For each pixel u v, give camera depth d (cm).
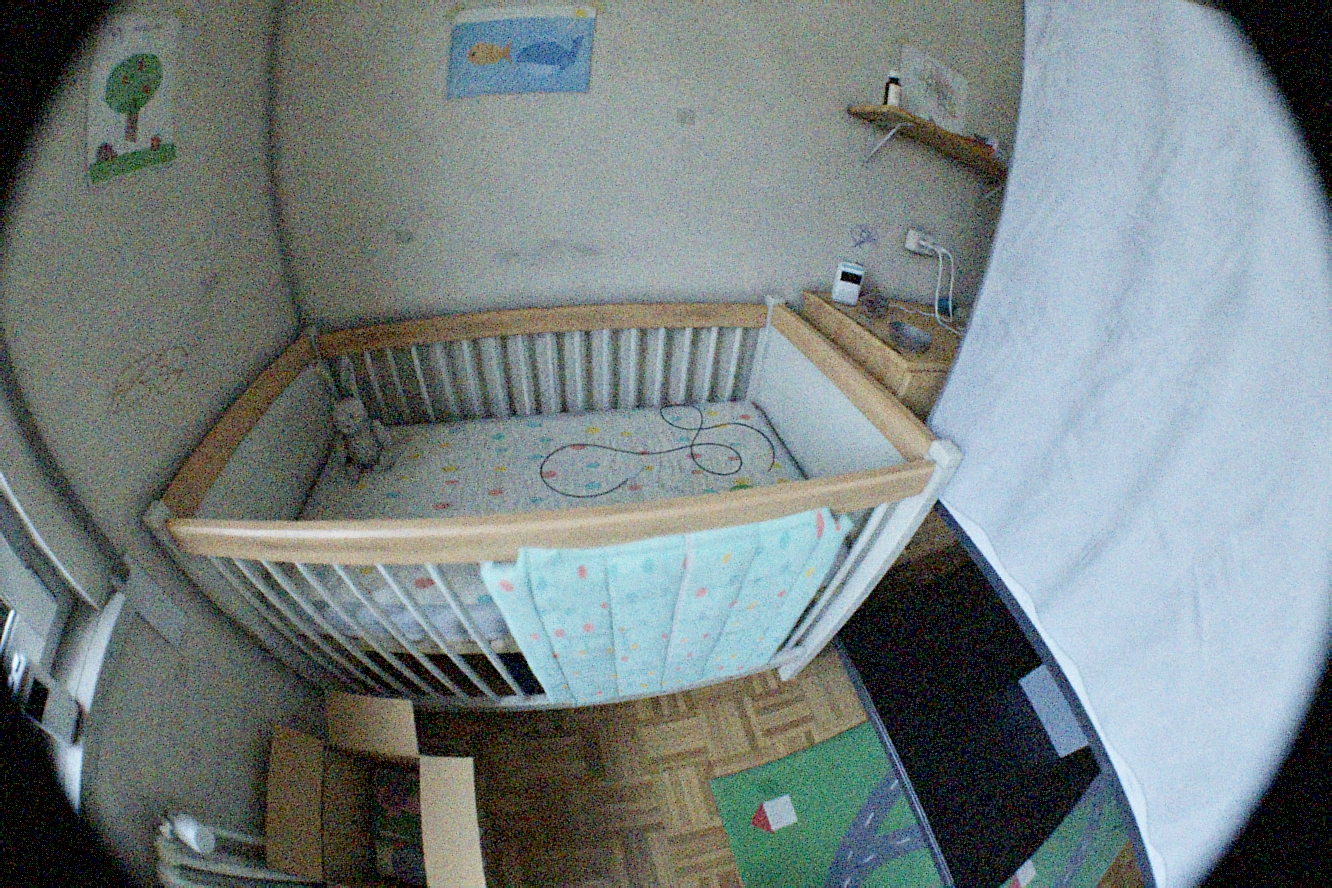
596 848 59.6
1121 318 24.6
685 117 70.4
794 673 97.3
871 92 70.0
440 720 80.4
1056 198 28.6
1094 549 29.0
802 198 86.5
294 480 64.8
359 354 83.5
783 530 46.6
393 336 79.7
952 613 93.2
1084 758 43.0
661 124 70.6
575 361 97.2
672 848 61.0
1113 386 26.8
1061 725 51.4
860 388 68.3
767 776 76.4
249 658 40.1
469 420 95.1
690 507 42.3
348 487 71.0
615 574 43.4
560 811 66.7
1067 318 32.3
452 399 94.4
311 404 73.8
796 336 88.3
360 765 47.5
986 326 46.0
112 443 17.8
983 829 40.1
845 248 96.9
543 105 62.9
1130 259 21.6
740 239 90.6
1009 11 46.9
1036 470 39.8
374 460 76.1
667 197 81.2
